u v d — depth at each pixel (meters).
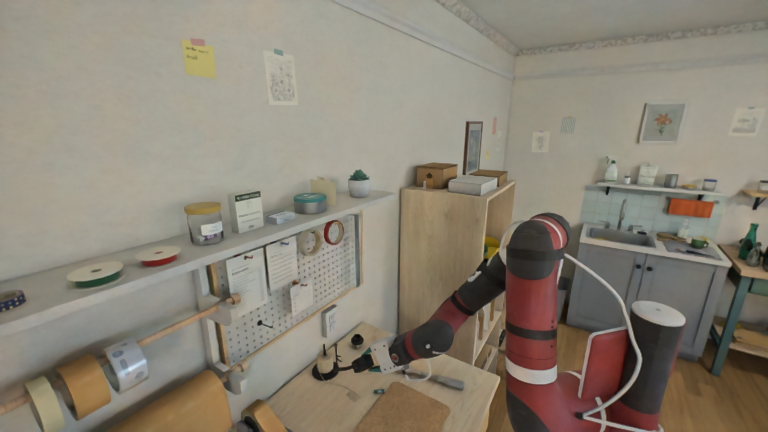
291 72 1.044
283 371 1.214
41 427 0.587
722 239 2.730
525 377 0.712
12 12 0.559
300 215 1.005
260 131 0.983
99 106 0.667
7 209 0.586
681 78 2.648
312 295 1.195
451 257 1.649
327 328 1.353
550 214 0.809
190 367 0.894
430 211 1.656
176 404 0.756
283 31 0.999
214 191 0.892
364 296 1.602
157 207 0.782
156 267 0.643
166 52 0.751
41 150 0.609
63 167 0.637
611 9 2.062
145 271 0.629
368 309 1.651
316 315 1.323
